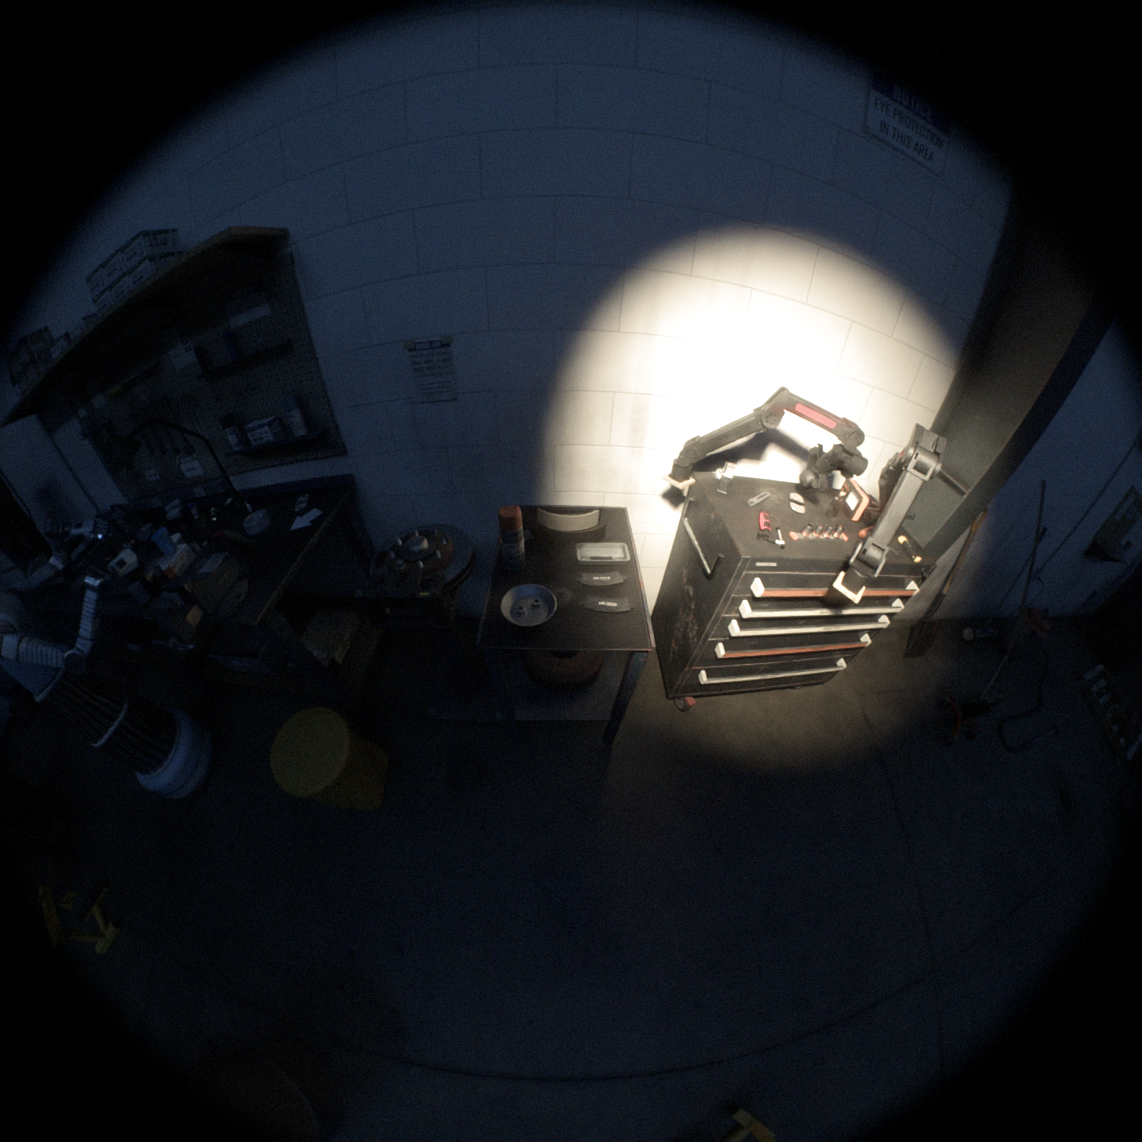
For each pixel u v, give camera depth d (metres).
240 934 0.759
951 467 0.935
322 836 1.127
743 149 0.435
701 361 0.952
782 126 0.353
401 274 0.733
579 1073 0.596
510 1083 0.560
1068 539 1.219
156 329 0.612
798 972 0.776
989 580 1.639
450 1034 0.676
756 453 1.189
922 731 1.411
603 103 0.381
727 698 1.635
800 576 0.910
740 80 0.272
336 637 1.457
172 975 0.509
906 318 0.689
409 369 0.968
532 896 1.061
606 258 0.731
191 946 0.639
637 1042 0.674
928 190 0.336
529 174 0.544
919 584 0.949
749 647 1.187
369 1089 0.461
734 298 0.784
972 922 0.669
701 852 1.161
